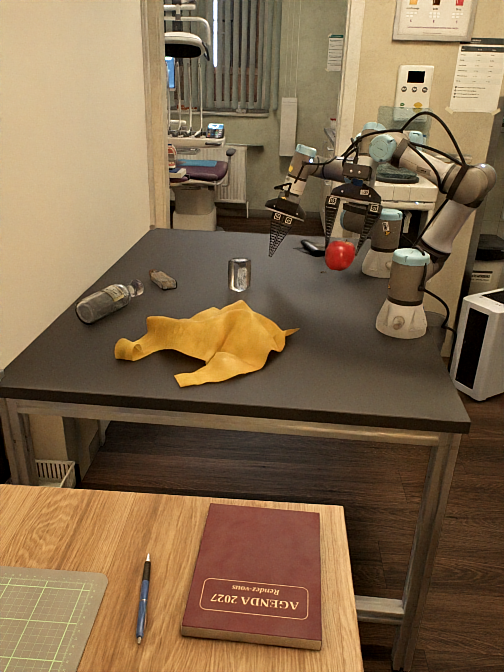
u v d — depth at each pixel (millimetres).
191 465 2179
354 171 1407
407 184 2443
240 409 1143
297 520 858
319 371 1273
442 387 1222
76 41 1510
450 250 1473
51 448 2022
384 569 1745
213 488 2063
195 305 1610
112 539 838
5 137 1188
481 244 3204
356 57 2503
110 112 1803
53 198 1435
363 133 1498
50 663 659
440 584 1700
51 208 1427
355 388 1208
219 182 4569
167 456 2226
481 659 1483
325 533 860
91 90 1635
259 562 783
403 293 1417
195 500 919
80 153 1587
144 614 714
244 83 5356
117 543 831
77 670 654
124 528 858
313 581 756
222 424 1174
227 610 712
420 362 1326
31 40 1270
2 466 1907
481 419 2530
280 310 1594
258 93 5359
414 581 1299
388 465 2213
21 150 1258
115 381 1207
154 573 783
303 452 2274
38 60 1308
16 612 719
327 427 1163
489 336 2528
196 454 2243
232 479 2111
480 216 2767
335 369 1283
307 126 5555
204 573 763
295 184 1716
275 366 1289
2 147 1179
